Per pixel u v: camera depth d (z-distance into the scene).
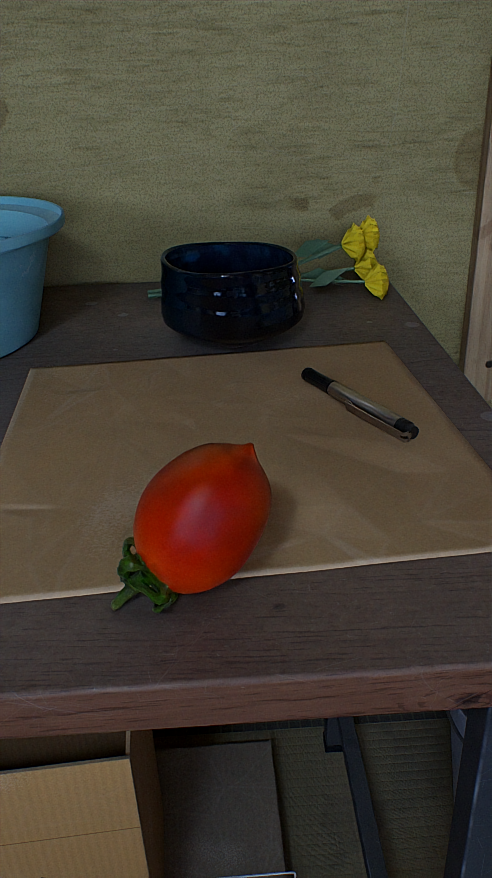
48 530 0.394
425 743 1.116
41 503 0.418
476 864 0.423
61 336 0.671
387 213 0.816
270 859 0.894
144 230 0.812
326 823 1.007
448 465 0.440
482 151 0.786
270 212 0.809
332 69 0.746
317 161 0.787
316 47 0.736
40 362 0.615
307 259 0.741
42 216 0.685
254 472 0.317
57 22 0.715
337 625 0.322
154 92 0.748
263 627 0.322
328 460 0.450
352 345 0.623
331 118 0.768
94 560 0.369
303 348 0.620
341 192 0.803
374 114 0.768
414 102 0.764
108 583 0.352
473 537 0.374
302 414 0.508
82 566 0.365
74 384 0.570
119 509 0.410
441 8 0.726
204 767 1.012
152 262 0.829
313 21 0.725
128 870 0.686
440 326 0.882
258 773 1.001
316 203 0.807
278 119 0.766
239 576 0.353
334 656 0.305
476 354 0.877
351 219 0.817
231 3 0.715
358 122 0.771
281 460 0.452
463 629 0.317
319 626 0.322
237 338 0.592
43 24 0.715
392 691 0.302
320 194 0.803
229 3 0.715
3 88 0.740
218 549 0.306
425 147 0.786
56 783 0.621
